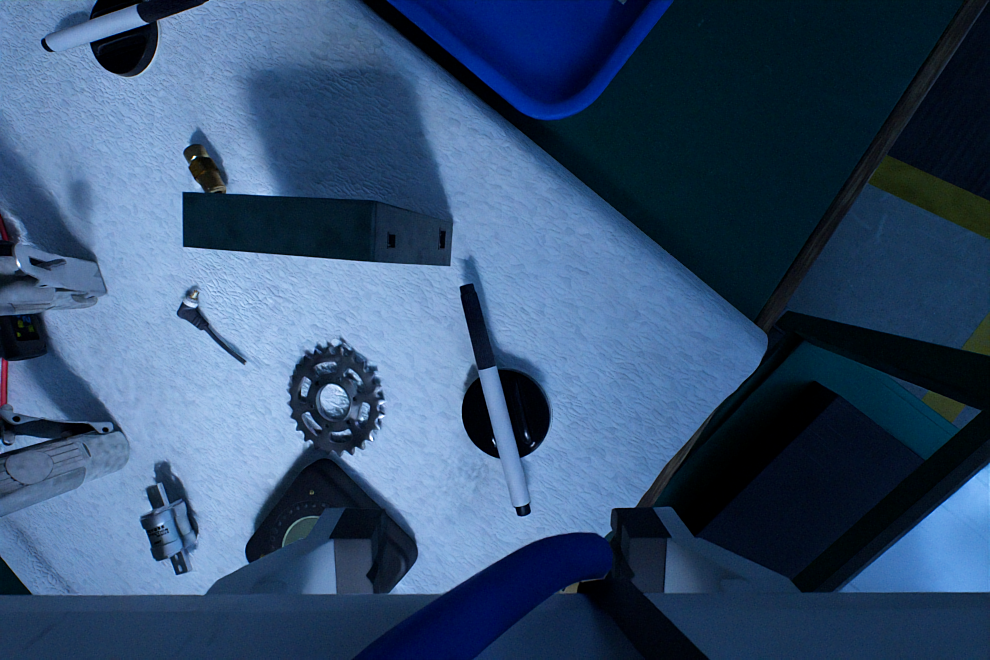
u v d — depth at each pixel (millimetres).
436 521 338
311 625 75
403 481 342
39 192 398
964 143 865
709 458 827
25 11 381
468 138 299
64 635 73
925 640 72
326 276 339
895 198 904
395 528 339
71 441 368
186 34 346
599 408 301
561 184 288
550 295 301
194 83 349
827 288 948
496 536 328
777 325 880
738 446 813
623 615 75
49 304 358
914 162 887
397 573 327
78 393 412
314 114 328
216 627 75
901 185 896
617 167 314
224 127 347
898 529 334
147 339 386
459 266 314
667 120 304
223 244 240
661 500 855
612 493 304
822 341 664
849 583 340
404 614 78
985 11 838
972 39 847
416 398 332
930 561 326
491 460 323
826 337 657
